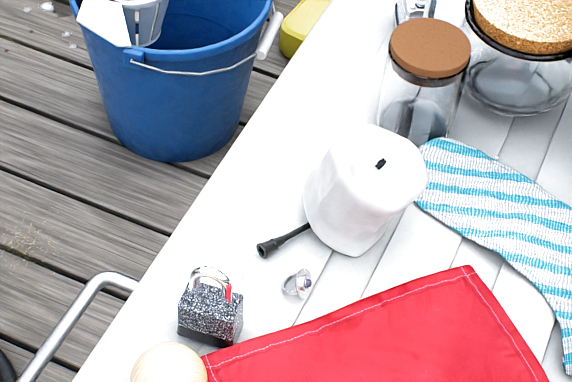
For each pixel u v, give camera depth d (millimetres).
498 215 823
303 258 790
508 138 891
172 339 739
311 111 897
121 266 1474
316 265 786
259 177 844
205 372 685
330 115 896
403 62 810
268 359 728
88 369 722
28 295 1432
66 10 1826
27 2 1833
